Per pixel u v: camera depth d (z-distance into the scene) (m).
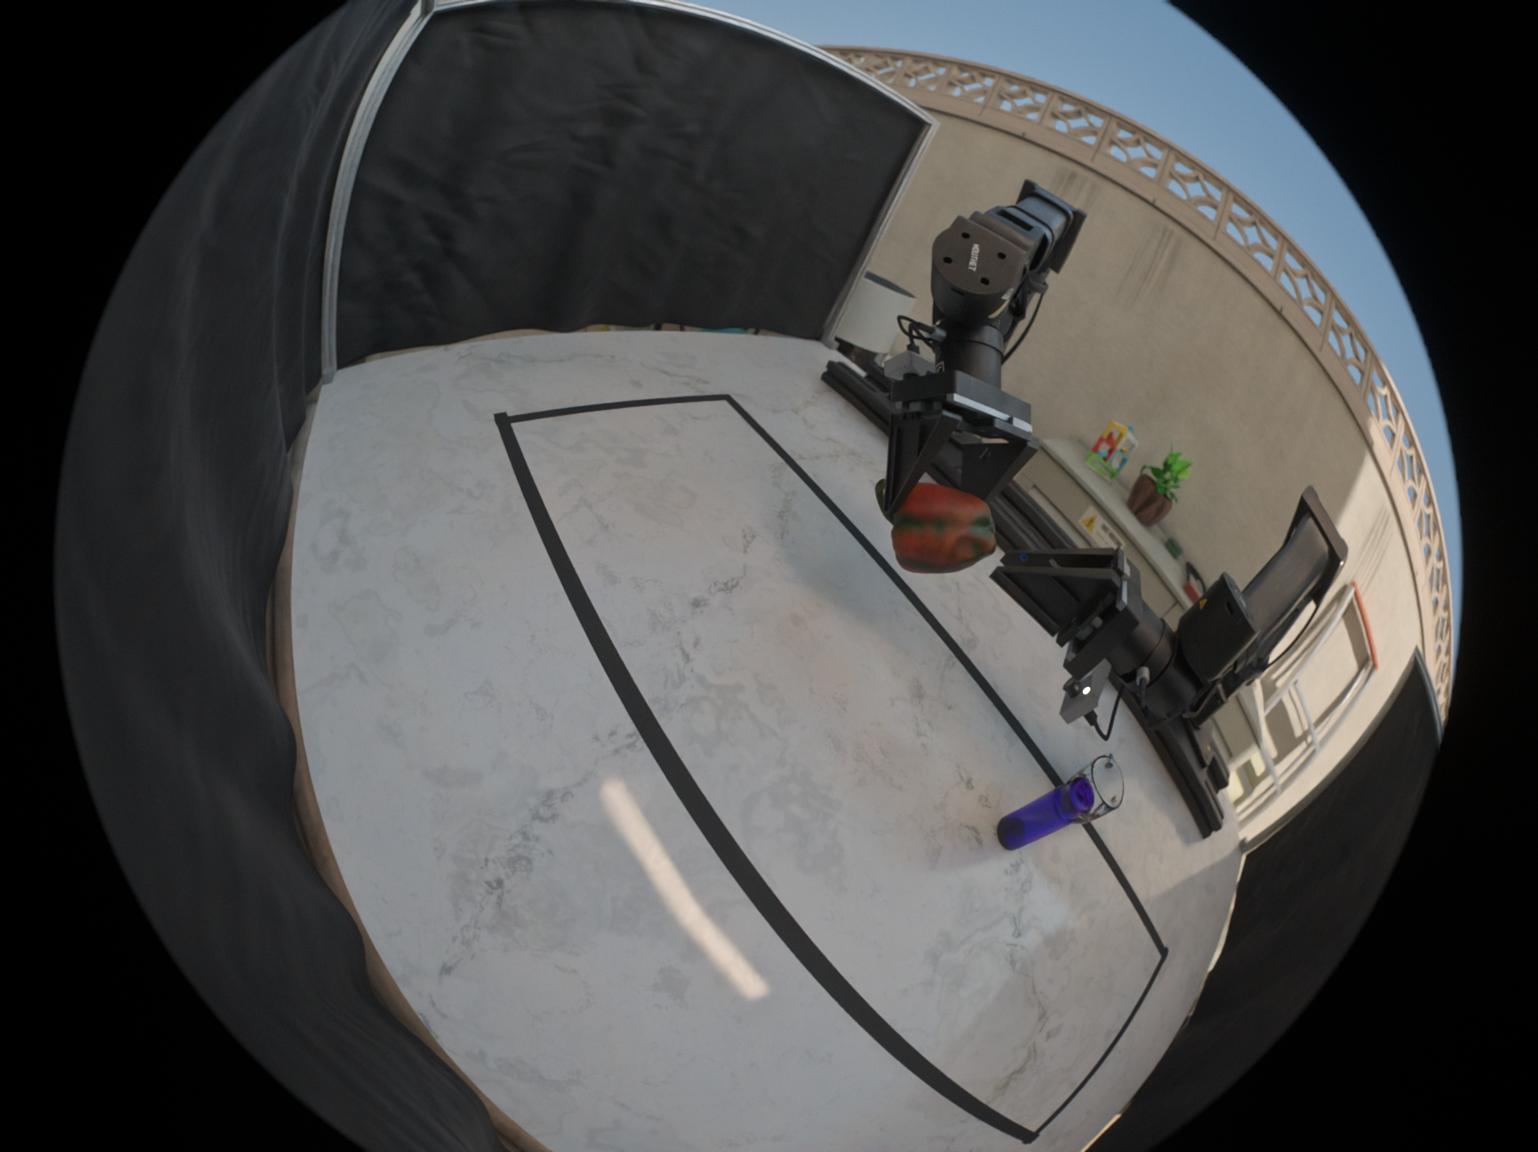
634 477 0.494
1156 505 1.142
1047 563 0.355
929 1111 0.139
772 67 0.429
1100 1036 0.175
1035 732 0.441
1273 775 0.772
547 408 0.527
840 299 0.927
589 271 0.615
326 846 0.273
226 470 0.164
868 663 0.432
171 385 0.053
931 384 0.331
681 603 0.408
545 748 0.287
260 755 0.145
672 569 0.429
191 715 0.079
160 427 0.050
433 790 0.235
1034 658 0.521
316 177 0.153
